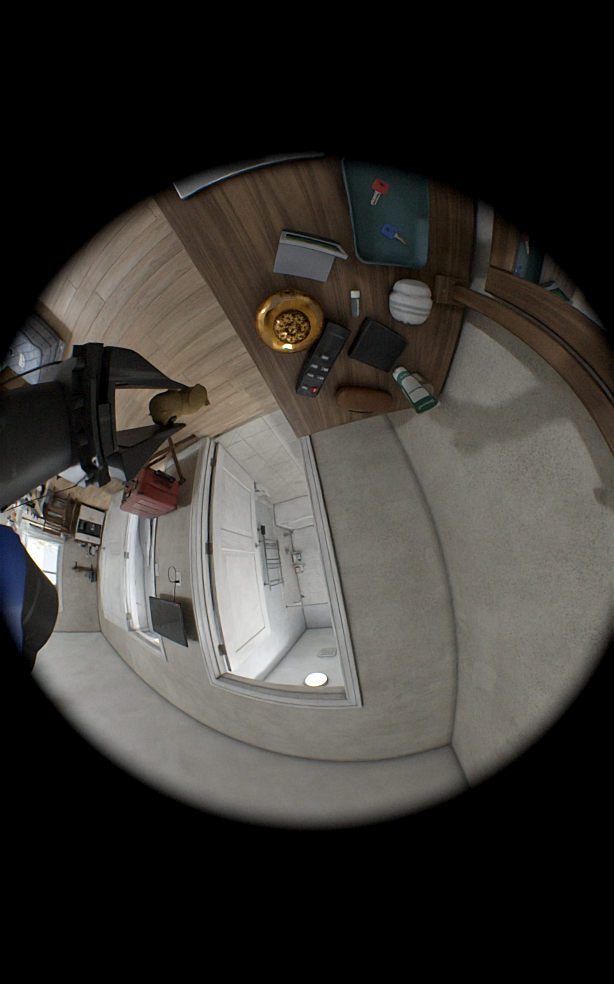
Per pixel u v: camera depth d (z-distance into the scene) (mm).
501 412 212
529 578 165
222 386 1036
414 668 473
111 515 1558
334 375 333
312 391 340
